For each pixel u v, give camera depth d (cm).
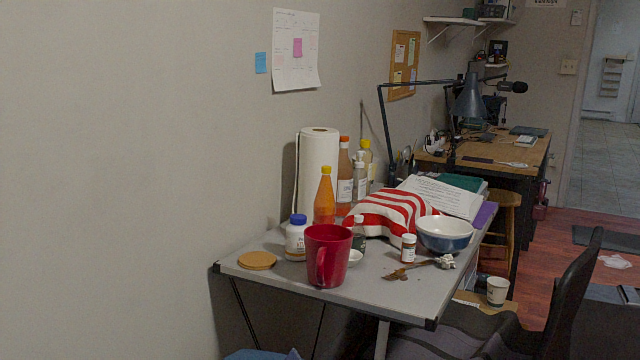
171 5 106.0
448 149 295.5
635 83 947.2
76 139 90.5
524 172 258.2
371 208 147.4
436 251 137.3
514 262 270.4
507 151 297.9
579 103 429.6
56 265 90.8
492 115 400.3
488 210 178.6
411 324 110.6
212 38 119.3
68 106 88.1
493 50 439.9
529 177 258.2
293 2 149.1
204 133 122.0
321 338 209.0
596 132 849.0
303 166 150.8
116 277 104.0
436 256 140.0
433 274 129.3
